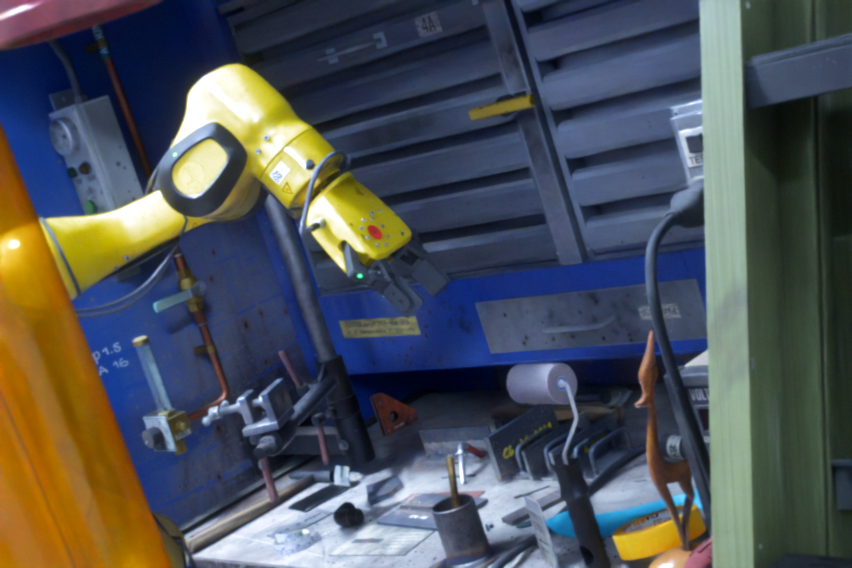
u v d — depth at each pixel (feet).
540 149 6.700
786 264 2.869
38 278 5.250
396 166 7.487
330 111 7.682
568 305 6.897
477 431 7.426
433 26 6.948
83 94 7.447
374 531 6.830
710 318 2.709
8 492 5.518
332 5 7.386
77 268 5.335
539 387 5.347
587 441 6.698
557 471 5.501
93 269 5.412
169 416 7.628
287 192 5.156
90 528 5.724
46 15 1.848
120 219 5.575
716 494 2.689
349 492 7.605
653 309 3.462
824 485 2.824
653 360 5.049
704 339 6.414
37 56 7.496
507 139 6.891
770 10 2.896
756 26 2.858
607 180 6.545
